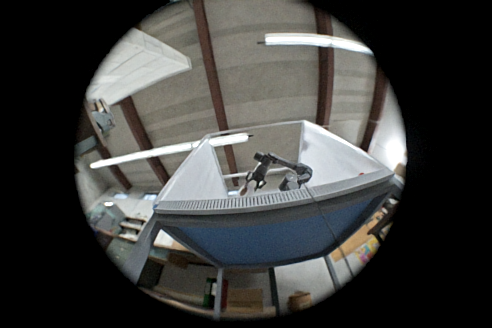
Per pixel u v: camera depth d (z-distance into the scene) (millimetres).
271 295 983
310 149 1115
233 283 1213
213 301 827
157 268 1322
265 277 1233
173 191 584
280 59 1785
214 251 654
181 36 1538
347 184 310
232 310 651
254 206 325
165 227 392
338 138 657
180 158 2950
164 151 2404
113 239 1256
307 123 1051
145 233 307
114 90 957
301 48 1642
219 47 1693
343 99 2071
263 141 2677
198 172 920
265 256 722
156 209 359
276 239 525
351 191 304
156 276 1230
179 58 990
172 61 908
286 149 2781
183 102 2213
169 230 408
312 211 310
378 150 2516
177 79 1965
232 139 2206
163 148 2355
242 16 1390
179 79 1967
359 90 1910
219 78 1991
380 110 1807
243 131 2536
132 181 3542
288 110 2290
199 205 358
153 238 318
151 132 2552
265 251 643
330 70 1565
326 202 318
